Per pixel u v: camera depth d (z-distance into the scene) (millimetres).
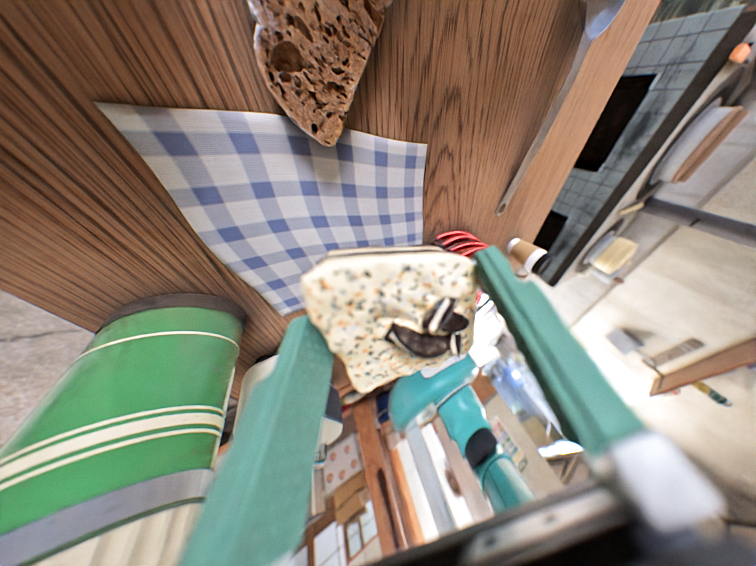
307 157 162
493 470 430
